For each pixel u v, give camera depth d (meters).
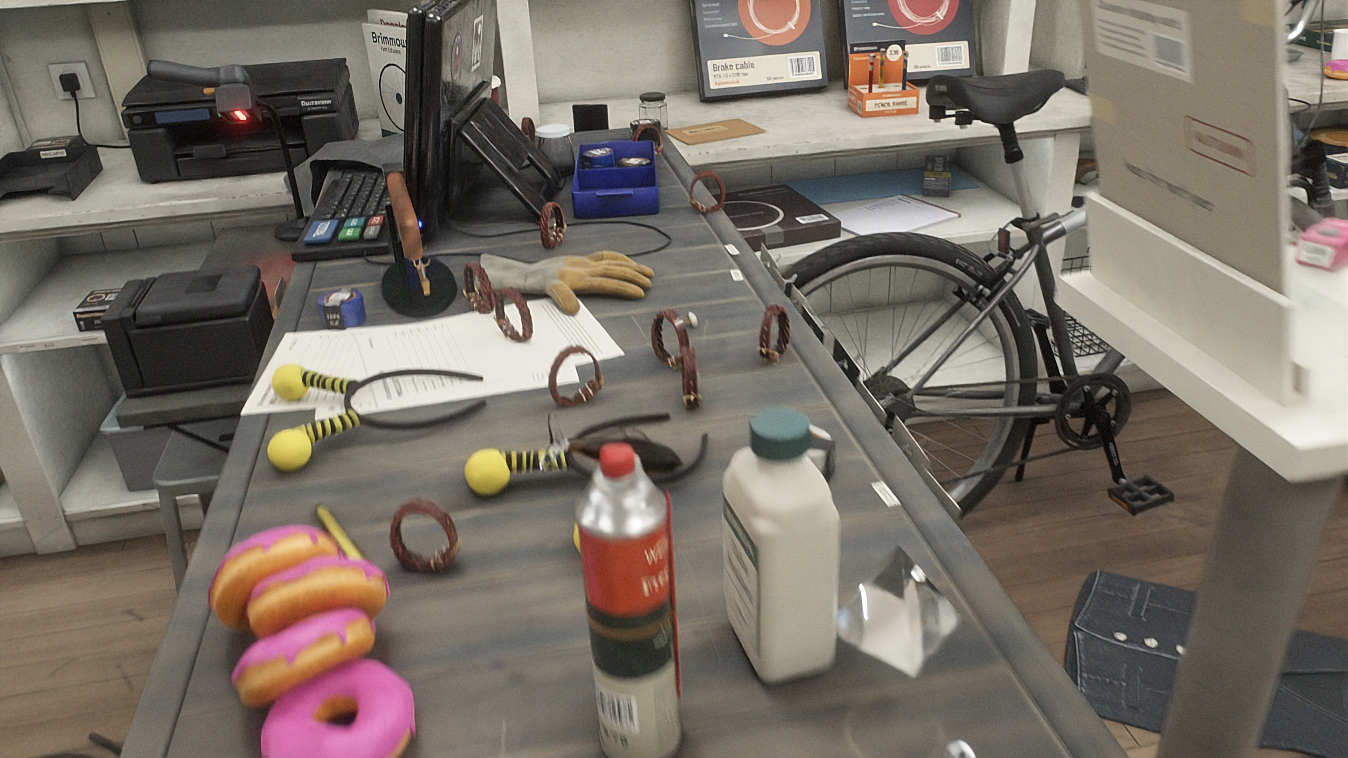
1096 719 0.718
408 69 1.460
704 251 1.537
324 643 0.706
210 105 2.127
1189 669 0.917
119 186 2.175
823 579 0.718
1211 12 0.592
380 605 0.792
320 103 2.167
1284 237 0.609
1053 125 2.380
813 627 0.736
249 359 1.453
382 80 2.357
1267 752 1.760
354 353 1.273
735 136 2.323
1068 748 0.700
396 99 2.348
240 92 1.819
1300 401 0.659
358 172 1.974
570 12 2.605
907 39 2.650
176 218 2.090
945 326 3.051
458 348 1.273
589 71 2.683
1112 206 0.784
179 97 2.136
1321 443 0.618
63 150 2.256
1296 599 0.840
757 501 0.693
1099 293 0.821
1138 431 2.682
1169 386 0.728
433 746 0.719
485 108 1.743
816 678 0.762
